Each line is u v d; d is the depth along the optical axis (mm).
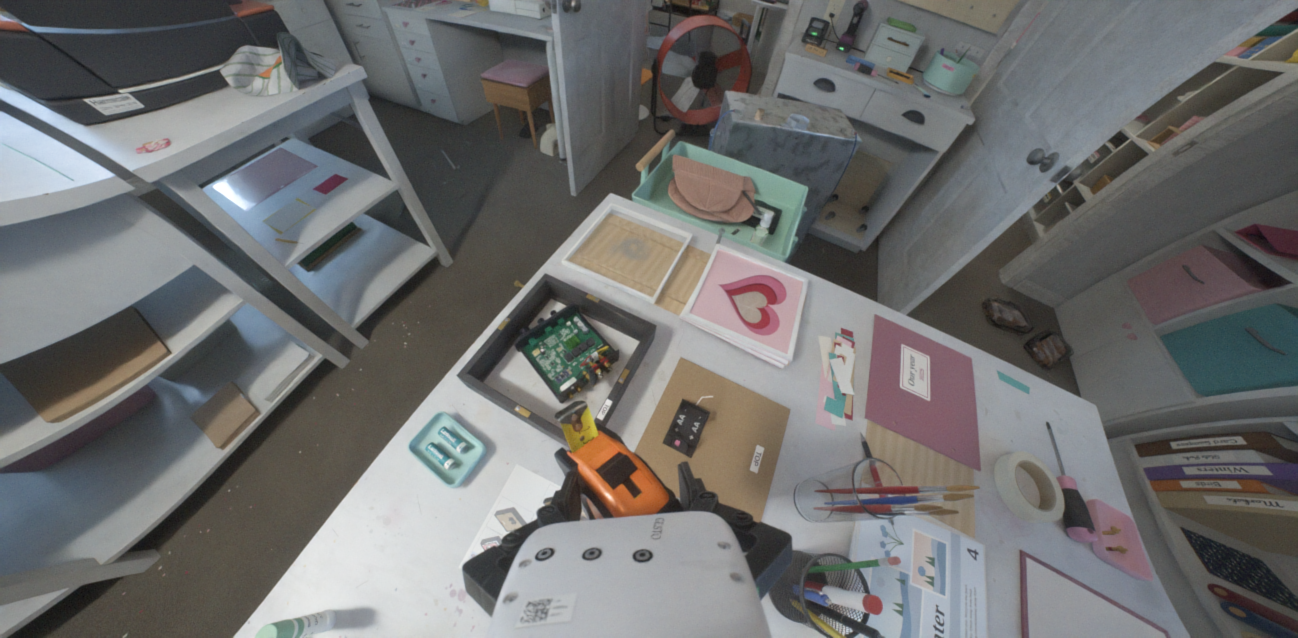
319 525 991
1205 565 1013
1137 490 1194
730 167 992
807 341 612
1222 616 939
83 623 796
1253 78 1429
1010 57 1216
